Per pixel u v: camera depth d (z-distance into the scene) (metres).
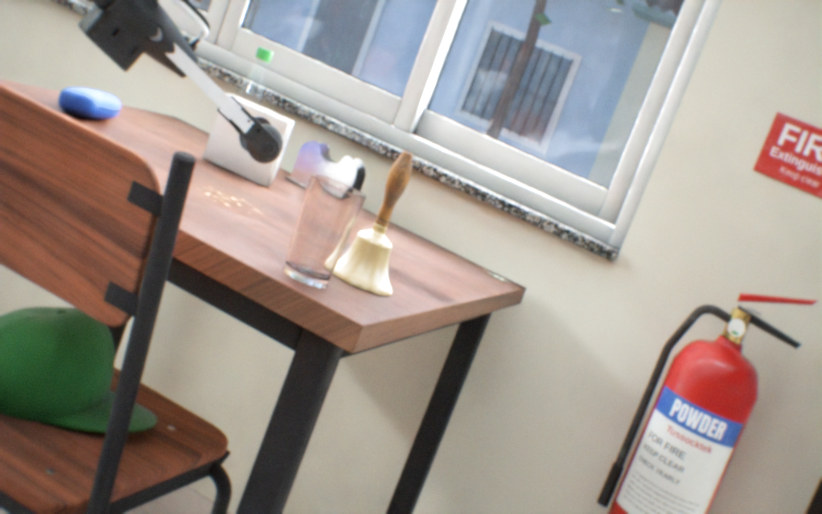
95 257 0.964
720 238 1.680
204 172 1.472
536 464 1.790
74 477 1.098
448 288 1.399
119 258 0.954
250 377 1.983
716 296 1.683
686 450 1.537
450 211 1.840
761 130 1.657
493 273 1.739
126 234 0.946
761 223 1.658
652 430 1.581
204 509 2.012
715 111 1.681
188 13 0.920
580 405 1.762
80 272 0.974
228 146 1.582
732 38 1.671
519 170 1.877
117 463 1.003
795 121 1.636
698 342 1.577
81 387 1.208
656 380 1.610
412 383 1.868
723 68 1.676
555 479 1.778
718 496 1.685
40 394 1.177
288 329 1.063
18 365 1.170
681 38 1.776
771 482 1.656
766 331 1.555
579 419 1.763
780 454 1.651
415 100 1.910
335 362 1.063
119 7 0.897
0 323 1.208
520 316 1.797
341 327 0.994
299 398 1.049
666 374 1.605
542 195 1.824
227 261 1.036
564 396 1.772
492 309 1.541
